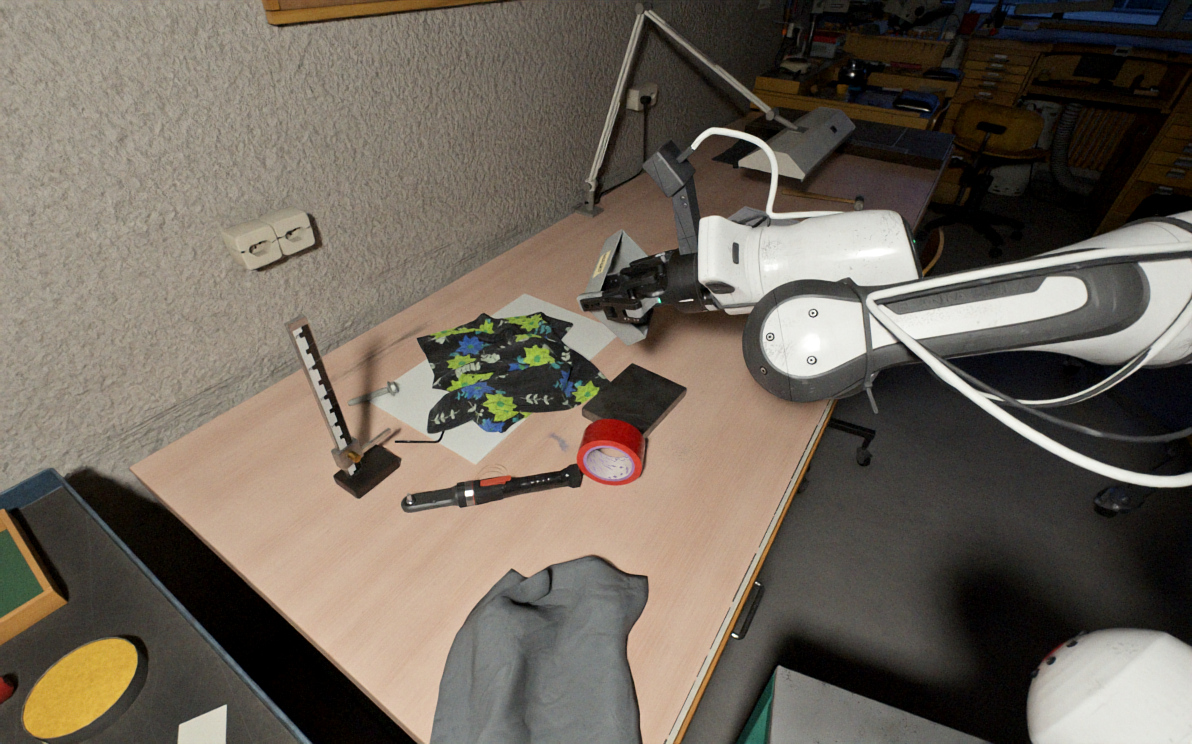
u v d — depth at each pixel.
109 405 0.844
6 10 0.617
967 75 3.284
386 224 1.154
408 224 1.203
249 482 0.823
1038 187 4.001
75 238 0.738
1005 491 1.791
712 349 1.107
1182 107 2.869
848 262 0.484
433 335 1.120
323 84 0.940
